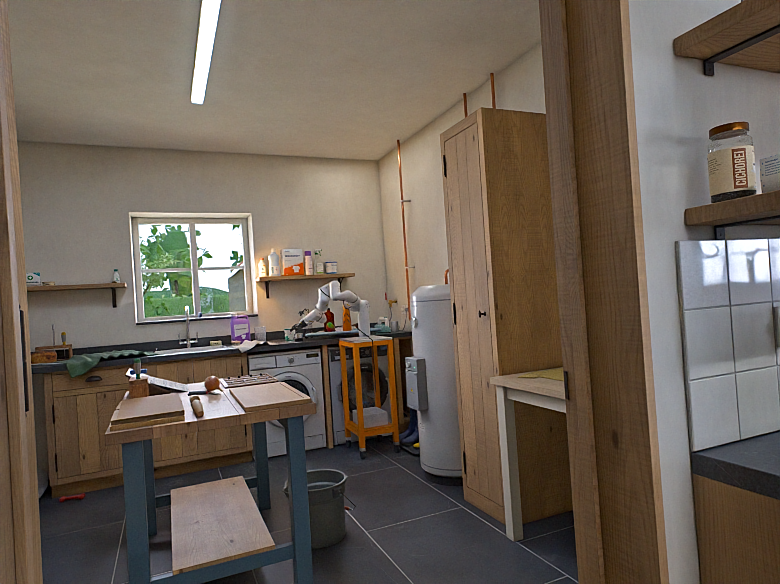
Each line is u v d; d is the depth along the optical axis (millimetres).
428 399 3394
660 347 943
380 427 4099
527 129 2837
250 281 5008
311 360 4363
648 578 941
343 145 4720
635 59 942
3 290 658
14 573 651
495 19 2723
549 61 1095
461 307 3014
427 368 3390
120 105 3517
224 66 3048
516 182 2796
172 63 2973
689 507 958
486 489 2883
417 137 4479
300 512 2240
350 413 4489
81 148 4254
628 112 925
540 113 2877
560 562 2335
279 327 4846
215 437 4024
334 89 3472
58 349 4143
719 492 916
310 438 4343
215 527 2430
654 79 960
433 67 3239
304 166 4994
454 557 2438
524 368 2776
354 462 3966
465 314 2978
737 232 1040
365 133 4423
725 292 1004
